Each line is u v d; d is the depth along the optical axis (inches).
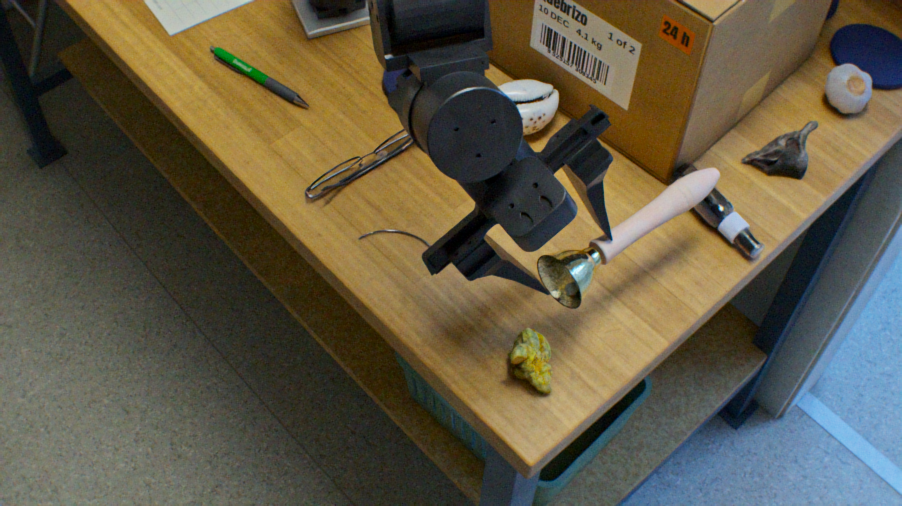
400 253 34.46
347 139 37.62
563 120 38.46
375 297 33.35
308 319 63.42
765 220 35.71
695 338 63.13
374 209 35.61
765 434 68.54
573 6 34.58
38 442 66.84
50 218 78.81
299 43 40.82
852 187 49.30
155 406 68.91
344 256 34.34
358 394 69.98
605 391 31.37
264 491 65.35
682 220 35.61
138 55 40.30
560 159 28.72
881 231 52.26
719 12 30.35
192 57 40.25
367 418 68.86
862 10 43.31
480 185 27.54
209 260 76.65
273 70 39.83
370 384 60.70
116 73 76.73
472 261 28.41
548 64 37.52
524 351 30.39
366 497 65.31
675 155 35.22
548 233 25.34
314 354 71.85
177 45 40.68
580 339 32.52
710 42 30.96
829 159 37.63
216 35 41.08
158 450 66.87
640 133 35.91
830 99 38.65
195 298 74.50
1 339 71.78
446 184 36.38
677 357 62.26
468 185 27.73
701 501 65.47
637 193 36.33
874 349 72.90
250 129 37.84
